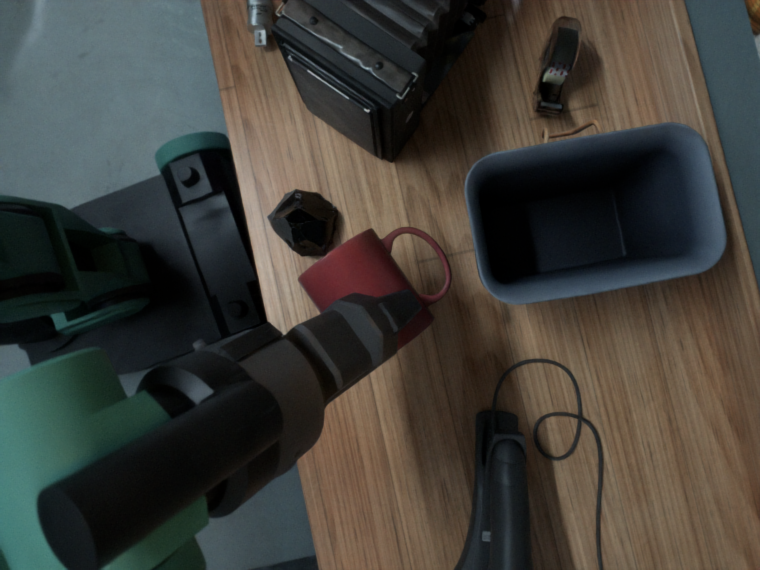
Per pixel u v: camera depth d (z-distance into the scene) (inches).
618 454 22.43
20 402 8.04
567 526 22.31
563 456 22.30
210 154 51.63
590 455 22.44
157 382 10.58
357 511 22.45
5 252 30.14
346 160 23.19
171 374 10.52
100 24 60.21
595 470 22.41
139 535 7.32
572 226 22.77
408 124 20.84
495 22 23.40
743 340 20.63
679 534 22.24
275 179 23.19
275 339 12.30
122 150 59.47
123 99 59.75
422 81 18.23
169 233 52.16
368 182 23.13
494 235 22.80
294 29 17.03
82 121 59.69
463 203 23.03
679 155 18.15
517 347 22.70
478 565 20.10
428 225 23.00
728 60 19.10
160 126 59.55
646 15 22.27
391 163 23.16
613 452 22.43
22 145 59.64
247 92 23.39
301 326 13.07
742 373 21.15
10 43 60.24
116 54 60.02
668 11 20.76
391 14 17.96
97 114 59.71
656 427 22.46
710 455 22.38
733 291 20.58
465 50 23.36
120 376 58.24
